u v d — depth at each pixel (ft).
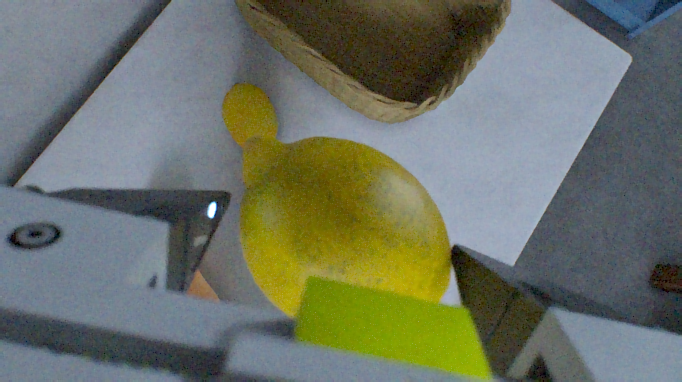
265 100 1.432
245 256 0.484
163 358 0.205
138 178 1.517
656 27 5.050
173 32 1.604
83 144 1.515
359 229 0.423
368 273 0.430
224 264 1.504
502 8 1.425
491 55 1.719
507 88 1.705
